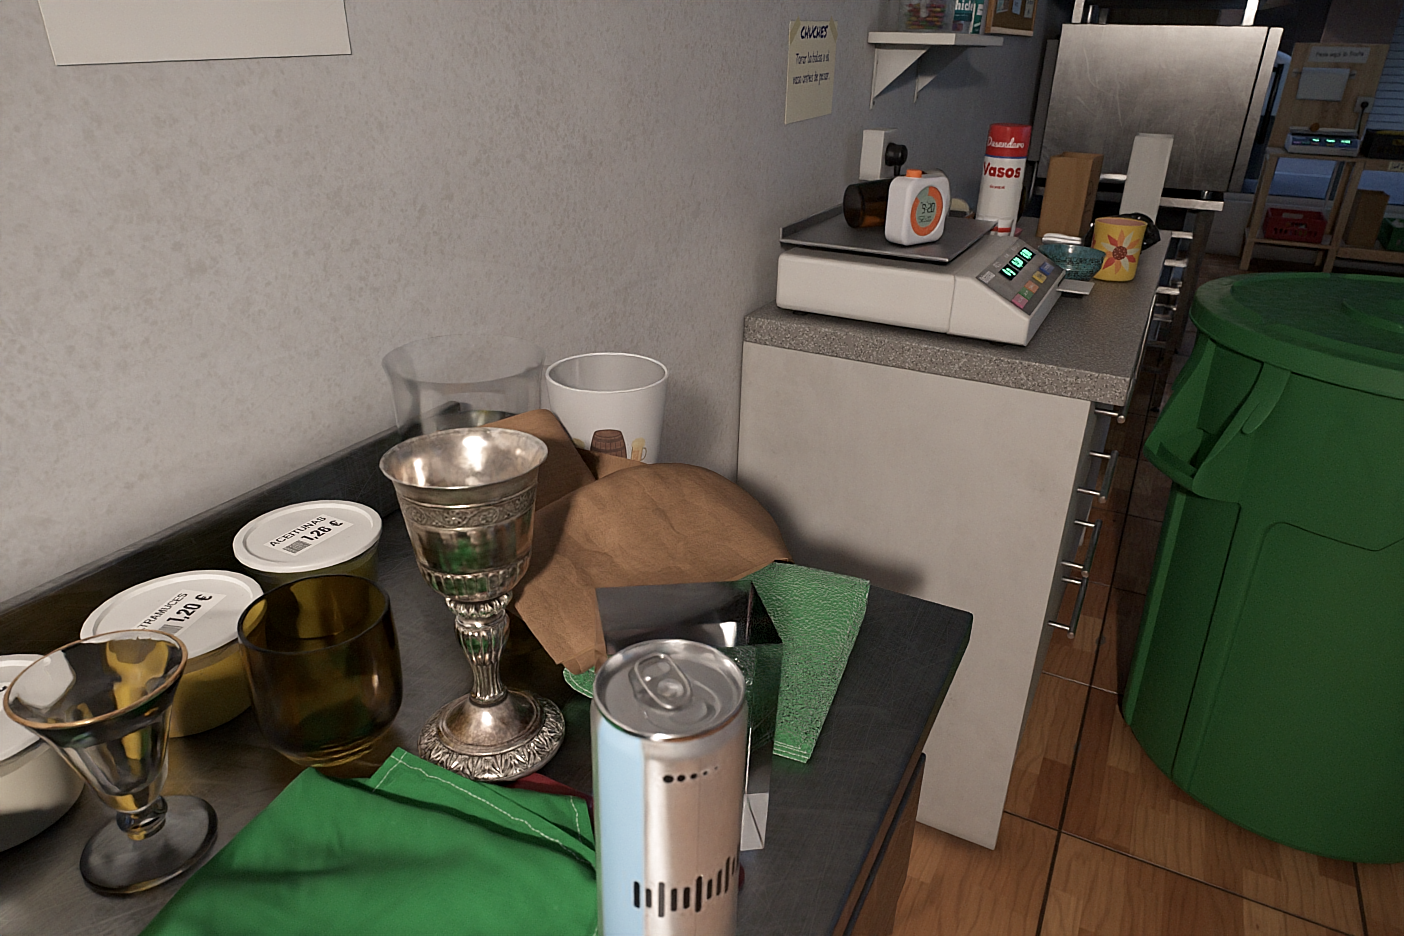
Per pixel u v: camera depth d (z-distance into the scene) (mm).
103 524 580
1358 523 1307
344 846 447
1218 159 3019
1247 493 1426
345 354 724
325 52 648
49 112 503
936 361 1282
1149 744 1739
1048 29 3227
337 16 651
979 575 1372
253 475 672
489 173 828
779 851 461
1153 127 3071
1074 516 1553
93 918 417
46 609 536
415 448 481
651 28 1010
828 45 1467
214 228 604
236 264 623
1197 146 3033
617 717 321
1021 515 1307
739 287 1364
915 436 1338
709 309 1290
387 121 712
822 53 1452
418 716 546
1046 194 1999
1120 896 1469
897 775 511
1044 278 1405
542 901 419
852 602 617
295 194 653
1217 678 1543
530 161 875
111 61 525
